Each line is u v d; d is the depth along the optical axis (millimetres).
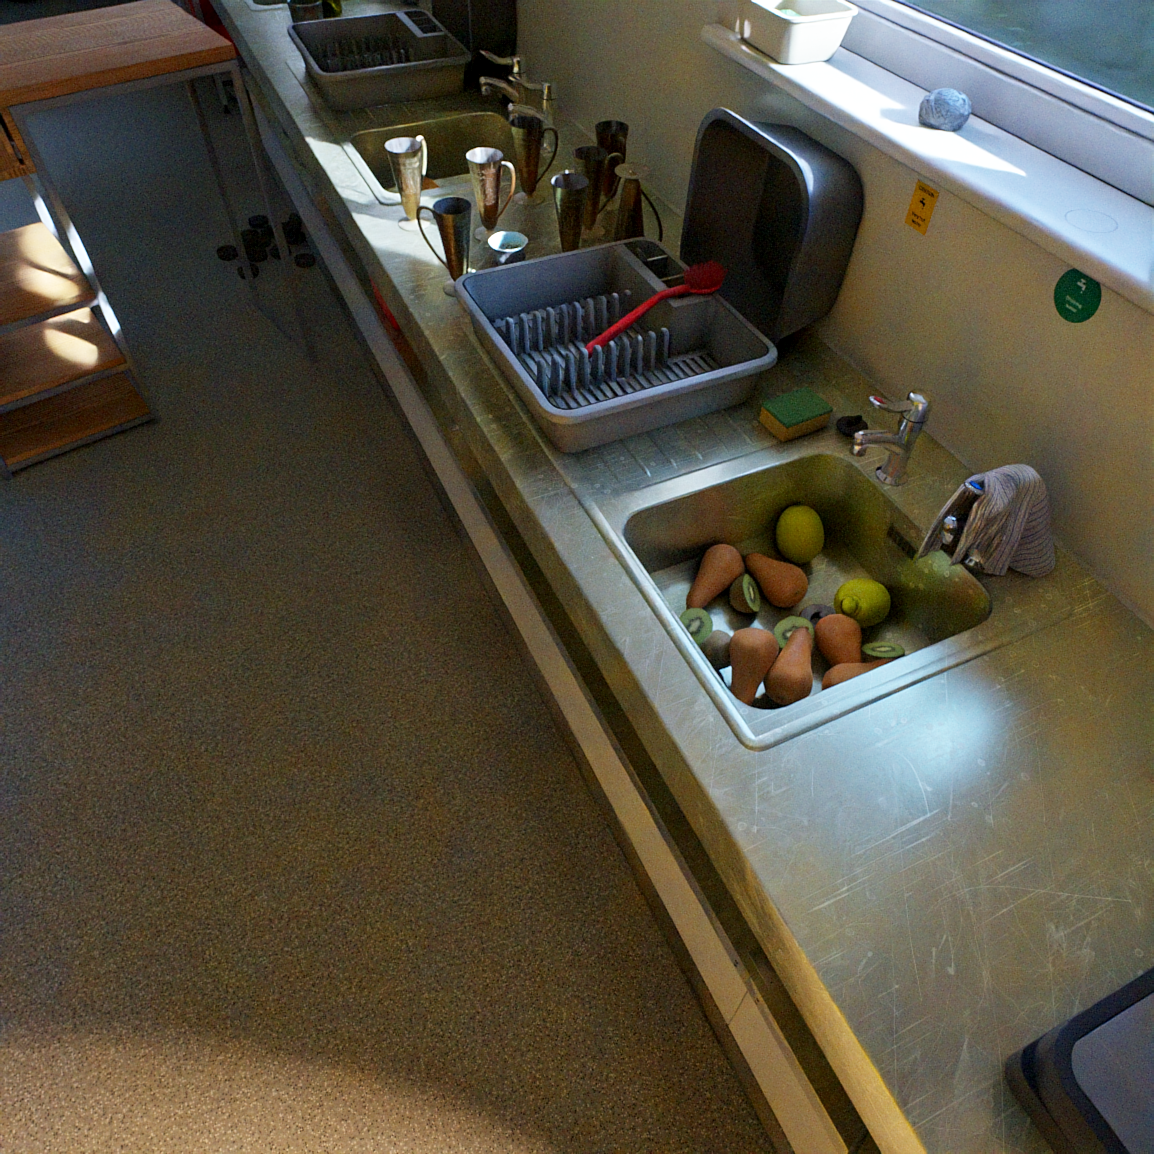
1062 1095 661
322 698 2046
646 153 1827
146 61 2117
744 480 1242
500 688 2072
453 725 2002
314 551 2365
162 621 2195
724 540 1316
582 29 1911
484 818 1849
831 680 1115
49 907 1710
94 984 1616
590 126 2025
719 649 1169
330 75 2029
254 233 3495
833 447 1278
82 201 3728
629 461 1260
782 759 931
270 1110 1484
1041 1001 771
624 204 1586
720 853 919
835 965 789
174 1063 1530
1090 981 783
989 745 946
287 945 1668
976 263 1135
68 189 3802
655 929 1698
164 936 1676
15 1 5565
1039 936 809
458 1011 1593
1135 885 843
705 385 1245
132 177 3891
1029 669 1015
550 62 2112
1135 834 879
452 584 2292
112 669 2094
